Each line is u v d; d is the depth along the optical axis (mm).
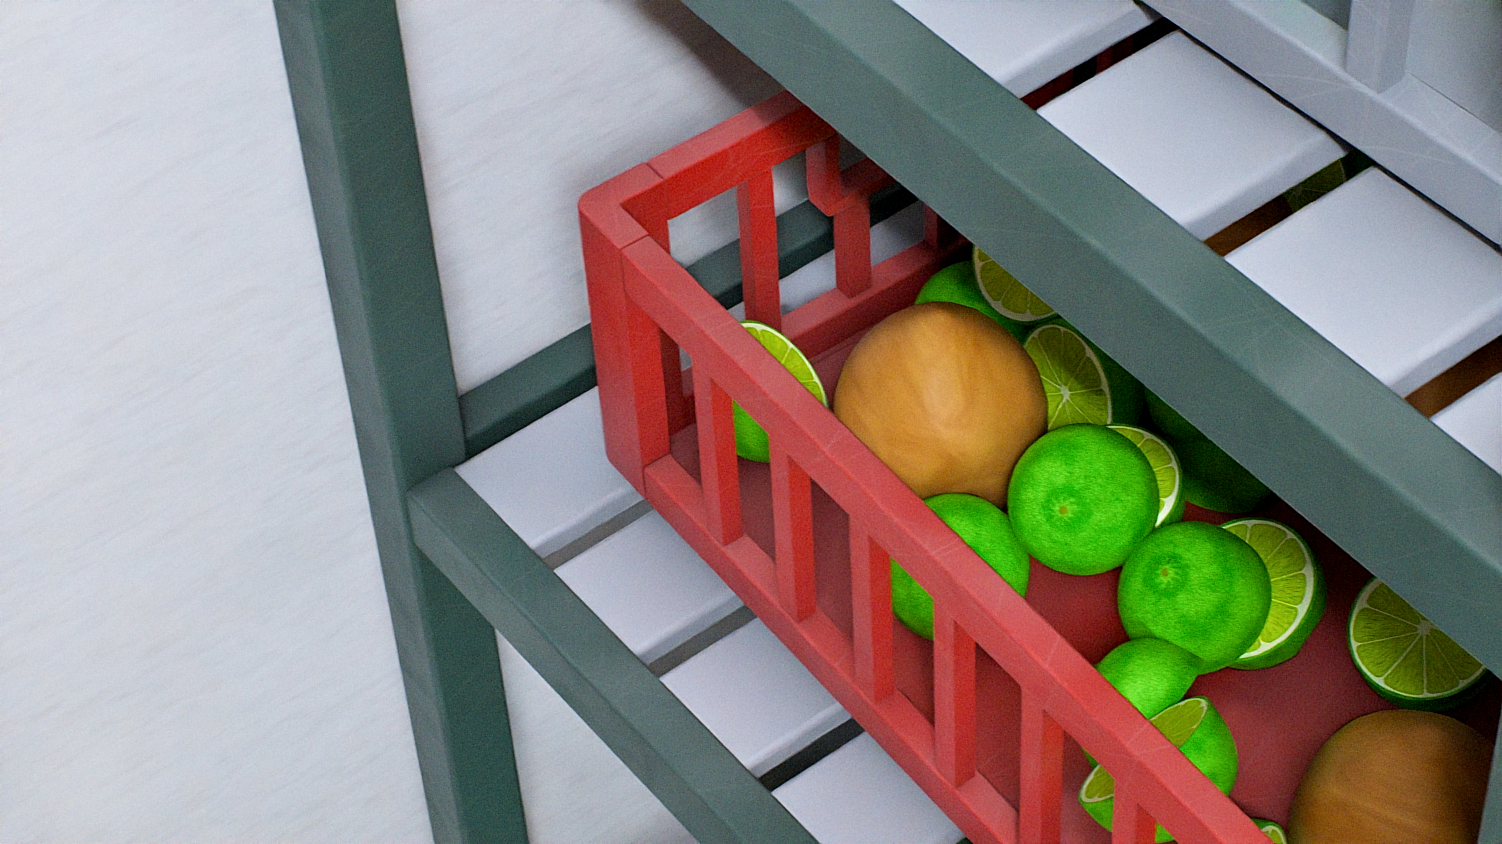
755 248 1186
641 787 1521
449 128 1199
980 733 1117
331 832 1394
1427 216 744
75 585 1213
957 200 781
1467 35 765
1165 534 1110
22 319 1123
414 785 1412
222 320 1182
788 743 1136
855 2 800
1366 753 1018
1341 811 1016
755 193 1168
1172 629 1099
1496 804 712
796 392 1062
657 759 1135
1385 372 713
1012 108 773
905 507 1027
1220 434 736
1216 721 1028
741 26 827
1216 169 757
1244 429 726
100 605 1227
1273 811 1090
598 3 1210
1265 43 753
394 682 1363
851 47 790
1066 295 761
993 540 1120
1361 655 1103
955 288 1218
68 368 1149
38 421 1155
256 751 1333
